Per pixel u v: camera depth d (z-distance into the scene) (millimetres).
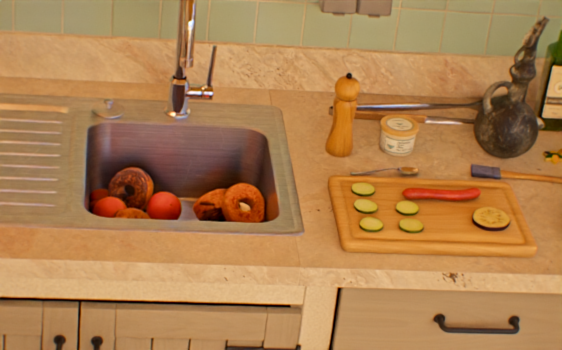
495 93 3184
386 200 2732
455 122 3052
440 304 2642
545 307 2669
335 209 2691
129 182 2894
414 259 2608
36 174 2736
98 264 2506
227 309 2615
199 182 3013
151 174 2993
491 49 3140
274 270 2547
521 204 2814
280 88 3128
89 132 2904
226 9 3032
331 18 3066
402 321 2655
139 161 2977
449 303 2643
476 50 3138
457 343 2693
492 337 2694
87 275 2516
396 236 2627
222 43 3067
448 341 2689
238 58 3081
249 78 3108
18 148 2812
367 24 3081
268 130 2962
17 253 2498
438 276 2587
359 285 2581
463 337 2687
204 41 3066
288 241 2617
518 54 2862
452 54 3135
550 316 2681
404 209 2697
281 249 2592
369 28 3086
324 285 2574
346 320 2641
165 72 3082
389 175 2859
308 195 2762
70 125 2910
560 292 2631
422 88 3160
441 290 2626
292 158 2878
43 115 2934
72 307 2573
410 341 2680
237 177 3016
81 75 3067
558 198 2848
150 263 2515
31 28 3014
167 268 2524
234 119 2988
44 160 2783
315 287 2624
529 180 2898
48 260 2492
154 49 3052
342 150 2890
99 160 2958
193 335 2627
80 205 2646
